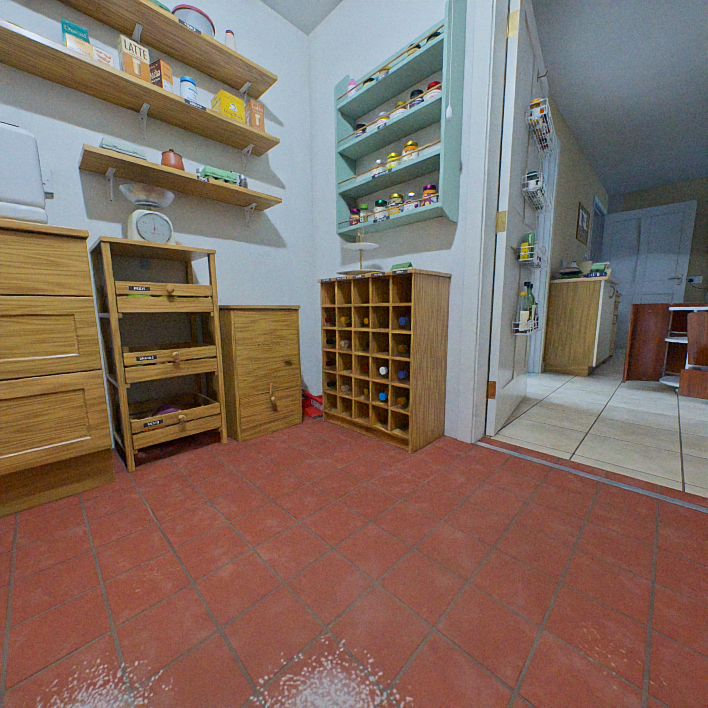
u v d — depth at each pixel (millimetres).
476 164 1334
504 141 1378
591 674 550
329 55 1876
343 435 1605
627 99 2620
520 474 1216
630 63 2233
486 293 1433
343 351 1632
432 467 1273
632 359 2572
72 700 520
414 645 600
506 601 688
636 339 2550
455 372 1522
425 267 1576
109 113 1354
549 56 2164
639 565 781
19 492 1008
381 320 1528
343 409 1740
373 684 538
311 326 2229
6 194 915
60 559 816
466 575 756
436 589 719
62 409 1027
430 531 909
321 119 1981
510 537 880
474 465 1286
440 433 1566
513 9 1302
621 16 1872
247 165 1796
